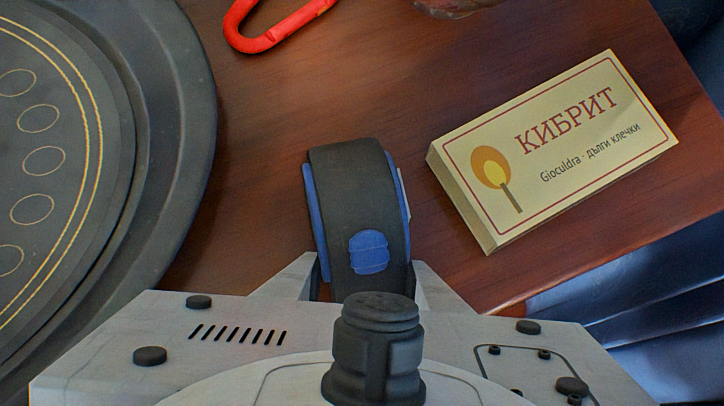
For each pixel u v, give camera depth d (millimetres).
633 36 354
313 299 246
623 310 613
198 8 335
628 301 627
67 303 285
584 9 356
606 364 136
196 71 303
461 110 332
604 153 309
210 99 300
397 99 331
